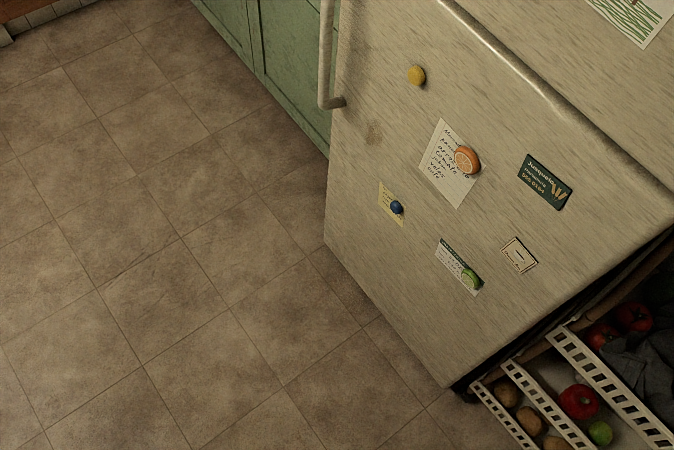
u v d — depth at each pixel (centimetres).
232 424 157.1
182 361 164.2
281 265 179.8
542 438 147.7
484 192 85.5
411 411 161.4
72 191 187.8
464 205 92.4
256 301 173.9
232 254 180.6
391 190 112.9
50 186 188.2
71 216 183.6
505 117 72.1
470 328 117.6
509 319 101.1
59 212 184.0
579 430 116.0
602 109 58.8
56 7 219.1
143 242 180.8
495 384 150.6
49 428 154.0
